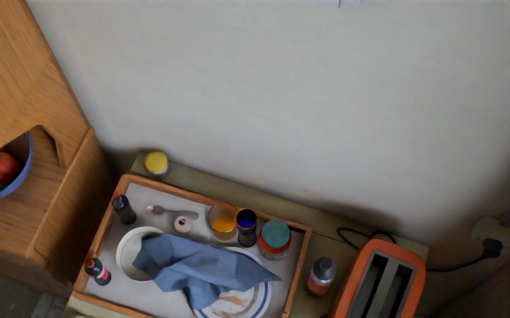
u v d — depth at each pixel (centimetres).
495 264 149.8
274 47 101.2
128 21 109.6
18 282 213.2
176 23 104.9
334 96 108.1
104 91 139.4
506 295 138.9
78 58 129.3
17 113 121.3
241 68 110.5
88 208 172.2
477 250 146.1
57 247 159.9
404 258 133.2
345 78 102.0
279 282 147.2
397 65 94.2
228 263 146.6
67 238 164.4
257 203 158.8
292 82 108.8
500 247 128.7
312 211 157.9
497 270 151.5
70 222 163.1
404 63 93.2
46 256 155.0
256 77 111.4
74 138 149.7
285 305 140.7
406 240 154.6
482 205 125.0
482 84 91.2
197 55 111.8
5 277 213.4
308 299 148.5
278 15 93.4
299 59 101.8
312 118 117.6
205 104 127.8
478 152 108.0
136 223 153.4
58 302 222.8
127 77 129.2
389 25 86.8
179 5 100.0
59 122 139.6
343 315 128.2
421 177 123.4
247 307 144.1
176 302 145.3
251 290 145.9
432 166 118.0
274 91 113.6
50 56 126.8
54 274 164.4
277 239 140.6
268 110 120.8
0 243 142.9
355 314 135.2
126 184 155.5
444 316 190.5
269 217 151.1
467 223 134.9
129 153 169.6
